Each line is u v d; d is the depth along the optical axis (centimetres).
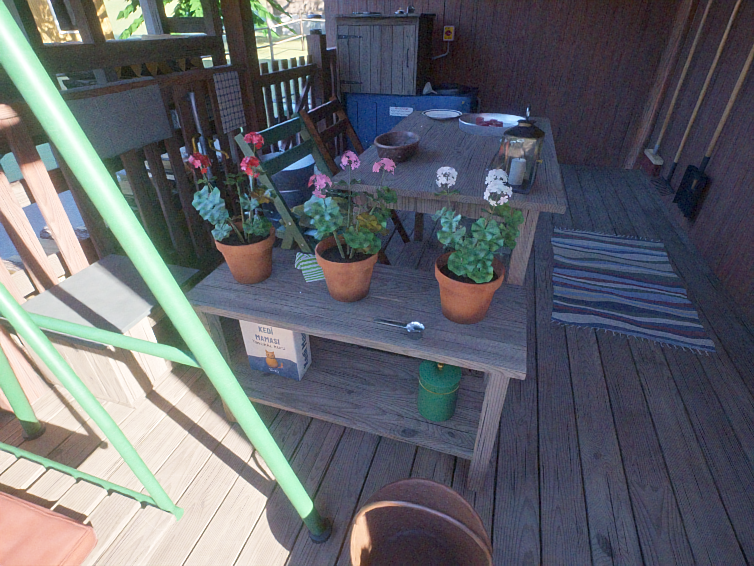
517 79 359.6
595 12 320.0
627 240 251.1
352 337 99.1
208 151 217.7
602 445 132.1
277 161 158.8
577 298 199.9
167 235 217.7
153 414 143.6
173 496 118.9
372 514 99.2
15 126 130.9
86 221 159.0
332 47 356.6
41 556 61.6
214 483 122.2
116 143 165.0
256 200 103.2
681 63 313.5
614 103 347.2
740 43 233.2
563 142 374.6
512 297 112.3
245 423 86.3
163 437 135.7
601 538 108.6
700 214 245.5
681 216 270.0
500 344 96.1
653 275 217.0
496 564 103.6
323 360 143.0
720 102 244.2
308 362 138.0
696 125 270.7
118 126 164.7
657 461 127.2
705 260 231.1
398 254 239.2
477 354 93.4
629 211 289.5
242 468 126.4
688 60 289.1
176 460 128.6
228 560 104.8
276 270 125.0
